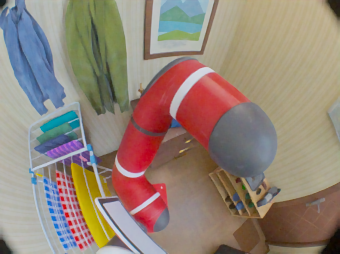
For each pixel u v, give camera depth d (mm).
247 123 108
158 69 740
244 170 112
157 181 1279
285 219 522
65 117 533
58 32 249
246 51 696
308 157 396
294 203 453
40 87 282
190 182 1306
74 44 252
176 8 414
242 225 958
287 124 571
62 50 328
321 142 283
